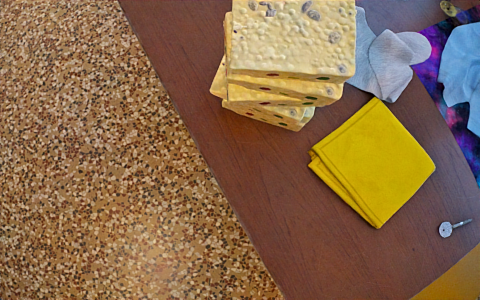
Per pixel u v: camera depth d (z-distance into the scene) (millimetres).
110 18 1448
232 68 370
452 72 578
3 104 1361
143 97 1376
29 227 1259
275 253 543
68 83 1383
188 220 1282
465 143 586
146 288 1227
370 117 584
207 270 1246
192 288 1231
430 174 566
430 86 607
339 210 559
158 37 615
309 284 533
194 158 1330
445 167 576
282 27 370
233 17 373
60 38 1427
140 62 1406
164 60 606
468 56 604
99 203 1287
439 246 547
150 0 632
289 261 541
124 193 1298
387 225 554
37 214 1271
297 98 432
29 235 1253
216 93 498
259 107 489
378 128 580
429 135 588
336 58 367
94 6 1461
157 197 1297
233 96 435
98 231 1266
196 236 1271
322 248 546
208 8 629
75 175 1307
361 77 604
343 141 574
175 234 1271
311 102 448
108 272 1235
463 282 798
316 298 529
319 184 567
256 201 560
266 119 571
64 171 1309
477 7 655
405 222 556
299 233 550
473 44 629
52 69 1396
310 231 551
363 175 563
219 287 1234
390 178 563
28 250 1240
